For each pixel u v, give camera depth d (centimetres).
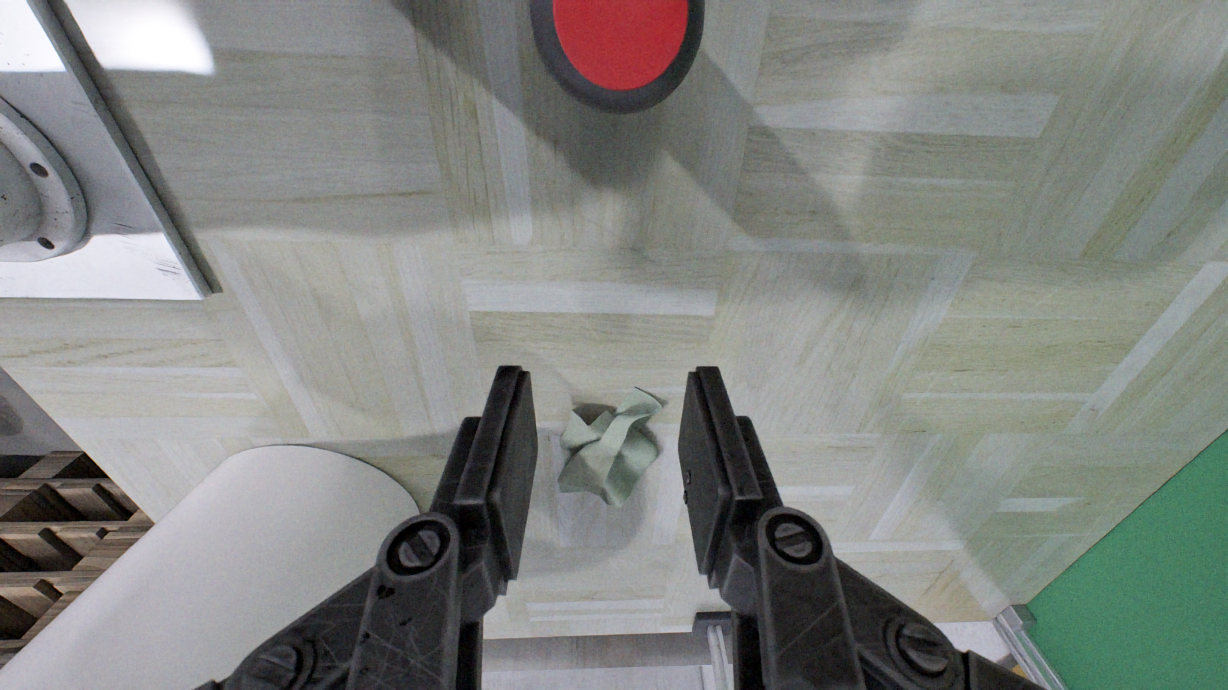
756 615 7.9
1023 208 33.1
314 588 35.1
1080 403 45.6
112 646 27.7
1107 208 33.5
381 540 42.3
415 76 26.5
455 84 26.8
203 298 33.0
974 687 6.3
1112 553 60.1
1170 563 54.0
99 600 30.5
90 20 24.2
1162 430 48.8
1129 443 49.8
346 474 43.1
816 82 27.7
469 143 28.7
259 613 31.8
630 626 70.0
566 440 43.5
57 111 25.6
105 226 29.5
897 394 43.6
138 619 29.2
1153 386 44.7
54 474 138.1
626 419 40.4
